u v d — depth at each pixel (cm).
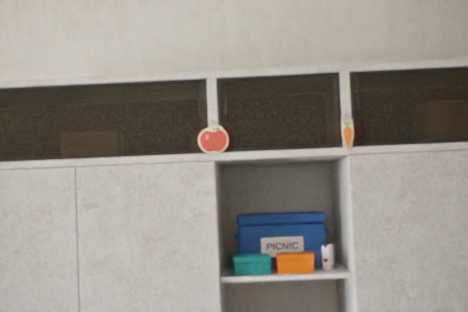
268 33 378.0
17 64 381.3
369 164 305.7
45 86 312.1
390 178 305.1
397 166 305.3
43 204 309.1
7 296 307.4
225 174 374.4
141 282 305.9
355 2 377.5
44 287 307.1
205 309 304.4
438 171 304.6
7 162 310.7
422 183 304.5
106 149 310.3
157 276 305.8
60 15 382.1
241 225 337.5
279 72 309.2
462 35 374.7
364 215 304.5
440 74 307.5
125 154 309.3
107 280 306.4
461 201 303.5
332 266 322.0
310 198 372.3
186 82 311.4
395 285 302.4
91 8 381.8
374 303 302.3
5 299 307.3
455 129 306.0
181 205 307.2
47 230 308.4
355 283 303.0
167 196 307.6
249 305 370.2
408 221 303.8
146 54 379.4
